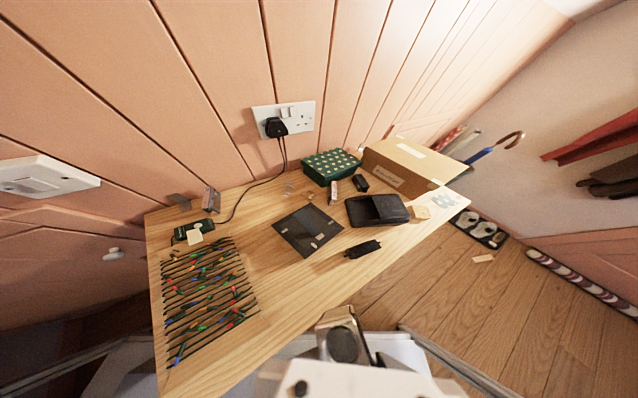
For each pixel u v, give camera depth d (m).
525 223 1.116
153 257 0.306
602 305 0.930
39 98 0.167
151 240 0.328
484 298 0.906
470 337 0.780
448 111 0.769
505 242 1.186
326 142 0.491
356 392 0.052
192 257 0.297
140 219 0.385
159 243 0.325
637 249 0.812
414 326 0.792
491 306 0.881
